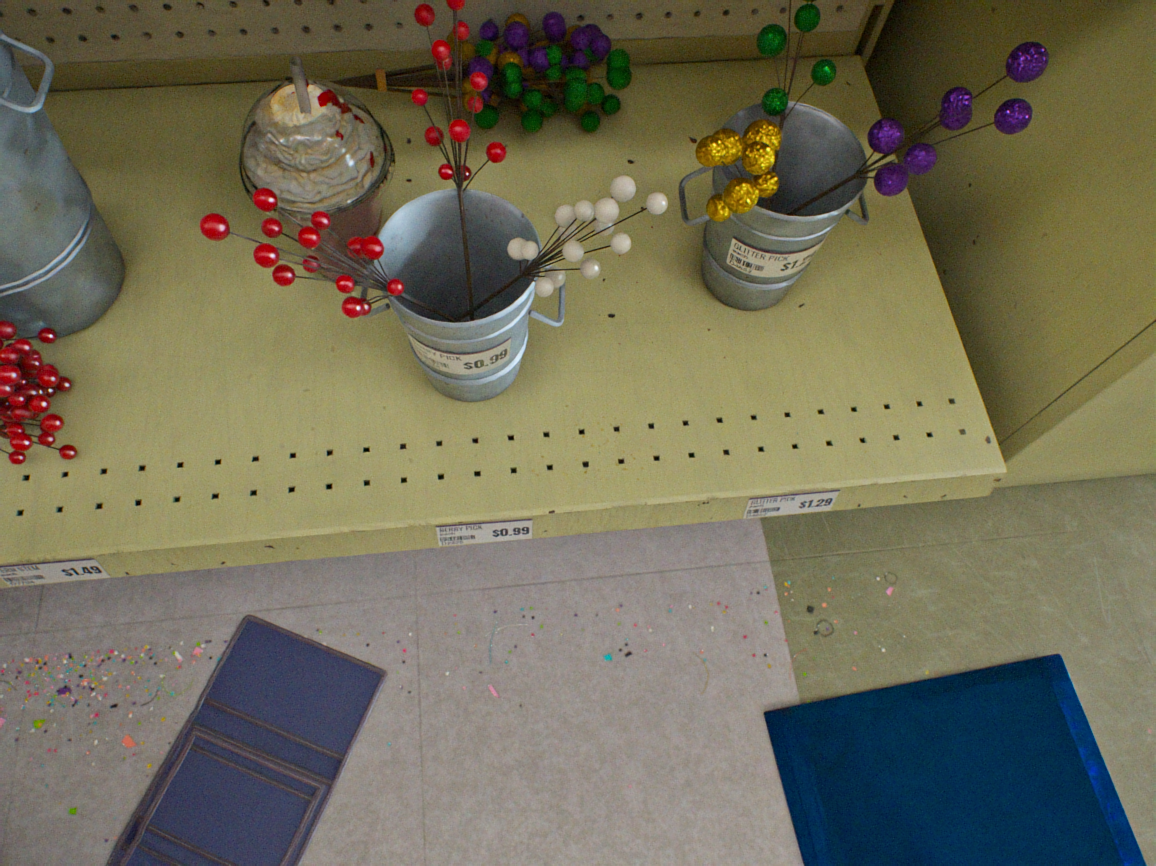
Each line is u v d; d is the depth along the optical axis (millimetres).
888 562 717
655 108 724
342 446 576
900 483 586
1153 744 662
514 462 577
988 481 599
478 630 677
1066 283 598
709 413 600
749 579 705
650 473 578
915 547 723
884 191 523
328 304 625
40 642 658
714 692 664
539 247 495
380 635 672
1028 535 733
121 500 553
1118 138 538
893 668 678
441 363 531
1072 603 708
